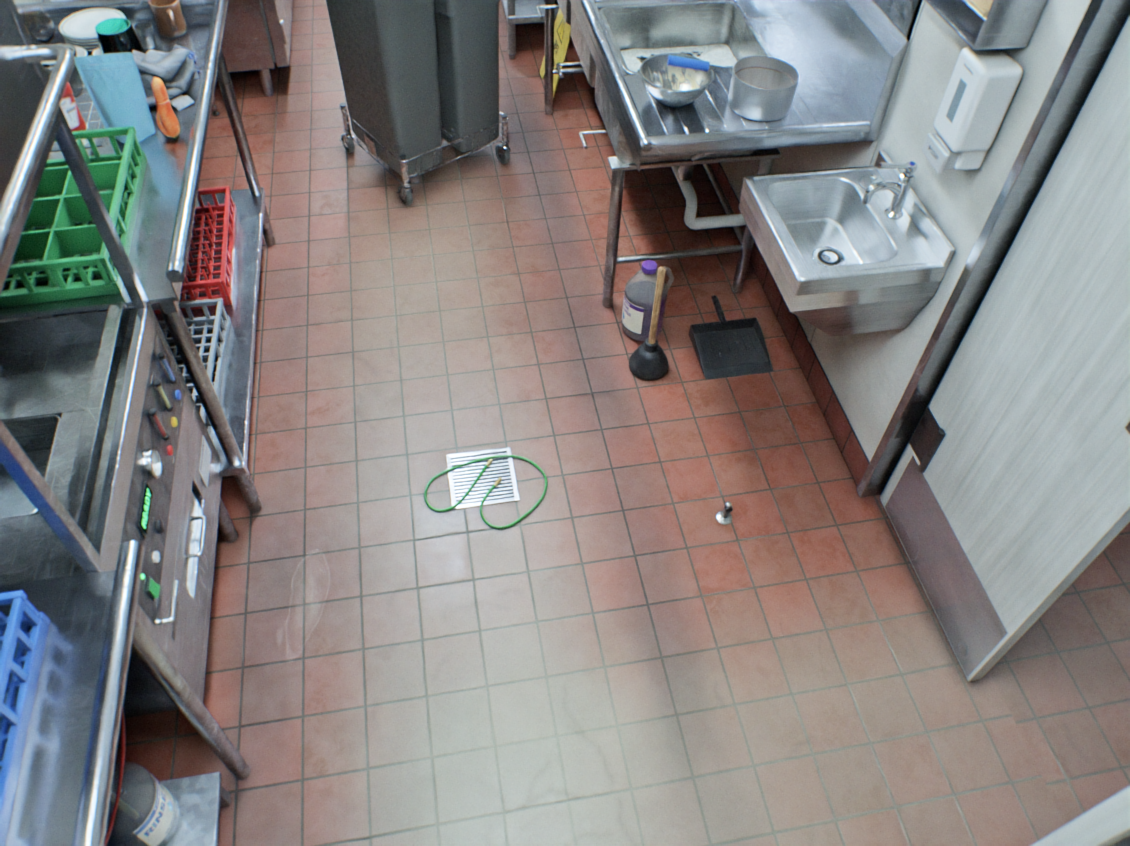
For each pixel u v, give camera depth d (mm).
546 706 2182
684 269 3265
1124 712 2209
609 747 2121
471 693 2198
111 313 1813
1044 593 1899
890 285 2049
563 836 1988
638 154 2200
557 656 2268
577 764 2093
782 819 2024
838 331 2208
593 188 3574
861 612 2373
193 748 2089
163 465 1808
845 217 2283
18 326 1822
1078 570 1812
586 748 2118
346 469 2632
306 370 2885
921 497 2365
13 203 1117
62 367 1839
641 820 2015
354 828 1985
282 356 2922
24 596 1296
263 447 2676
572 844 1977
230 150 3680
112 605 1310
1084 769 2114
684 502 2590
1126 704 2223
